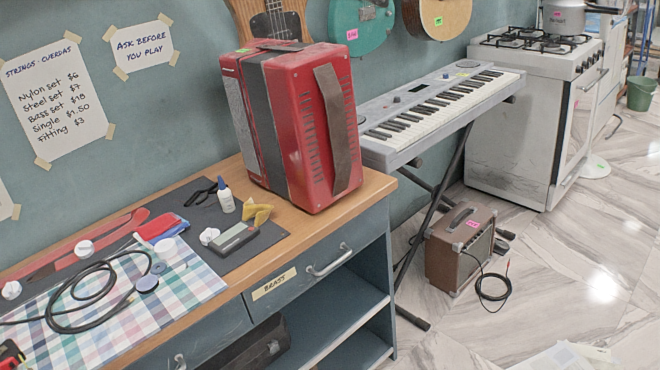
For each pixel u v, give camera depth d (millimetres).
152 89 1095
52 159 963
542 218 2038
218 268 842
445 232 1611
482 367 1377
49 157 956
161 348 726
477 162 2231
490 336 1486
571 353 1342
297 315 1258
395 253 1989
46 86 900
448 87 1526
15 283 845
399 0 1646
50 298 788
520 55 1763
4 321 757
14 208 925
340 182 953
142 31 1023
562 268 1715
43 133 929
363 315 1222
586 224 1936
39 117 910
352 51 1400
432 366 1419
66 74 925
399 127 1274
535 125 1862
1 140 861
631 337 1335
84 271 886
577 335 1405
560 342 1394
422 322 1561
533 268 1750
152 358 718
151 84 1089
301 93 815
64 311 762
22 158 909
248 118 984
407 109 1392
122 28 985
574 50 1709
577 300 1546
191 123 1210
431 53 1904
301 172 902
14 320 758
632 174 2239
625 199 2048
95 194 1072
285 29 1188
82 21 911
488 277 1753
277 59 826
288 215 985
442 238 1582
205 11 1124
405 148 1217
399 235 2105
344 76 879
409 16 1514
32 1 814
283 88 807
